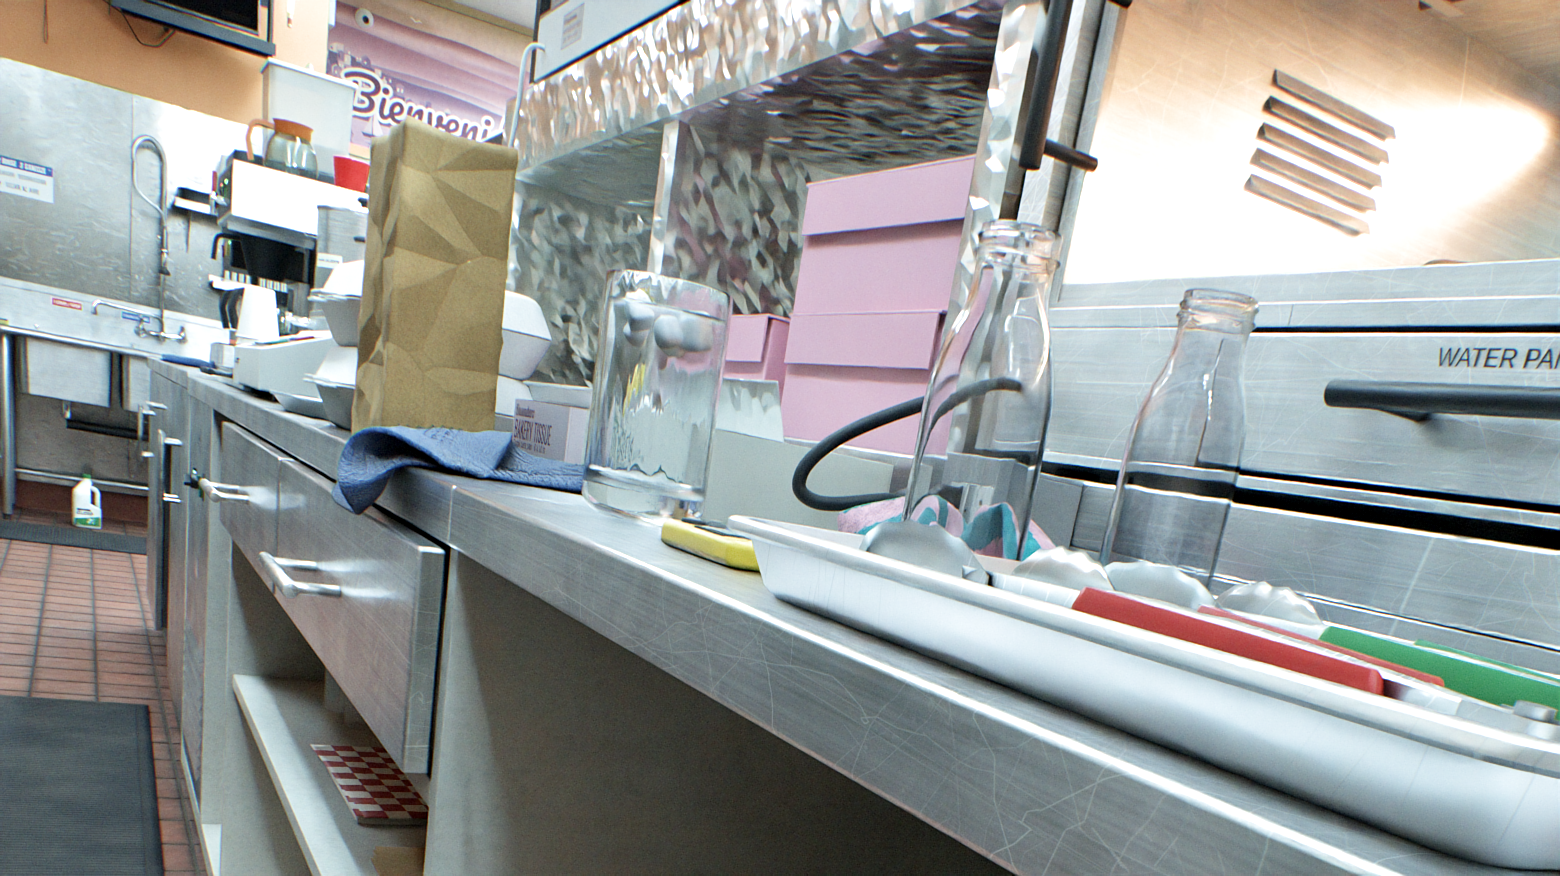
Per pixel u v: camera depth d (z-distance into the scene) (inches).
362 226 122.57
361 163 139.01
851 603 15.55
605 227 75.91
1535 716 10.36
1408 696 11.15
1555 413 19.27
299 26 265.84
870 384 40.39
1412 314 23.27
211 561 87.47
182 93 260.16
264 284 270.65
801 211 56.41
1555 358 20.93
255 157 147.31
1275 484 25.94
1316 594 25.09
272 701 71.51
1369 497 24.04
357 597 36.11
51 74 249.24
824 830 36.91
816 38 41.89
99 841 98.96
